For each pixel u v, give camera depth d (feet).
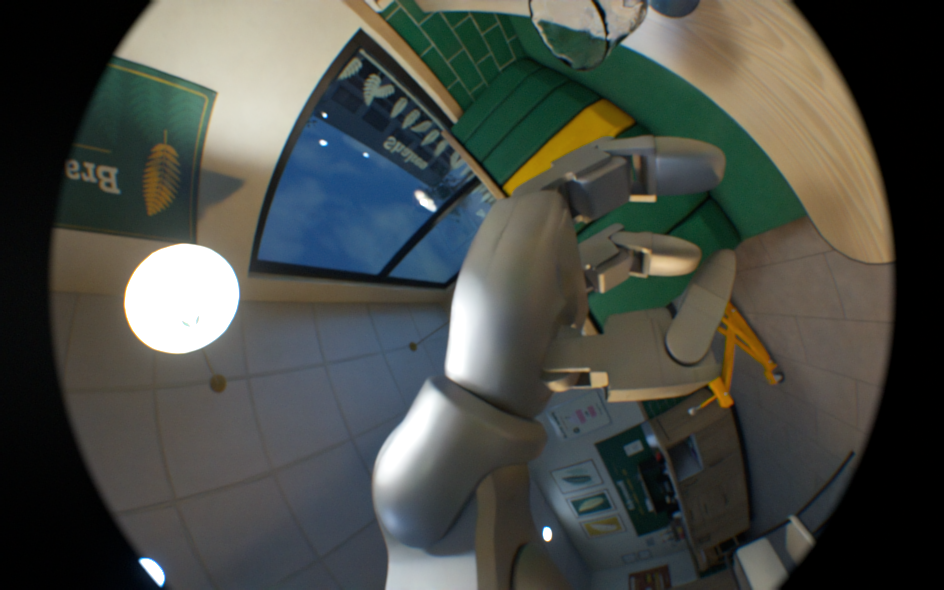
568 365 0.192
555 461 7.149
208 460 1.178
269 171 1.887
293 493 2.044
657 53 0.315
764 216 0.614
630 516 4.813
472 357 0.204
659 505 4.165
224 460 1.422
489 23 1.530
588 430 6.677
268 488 1.754
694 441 3.342
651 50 0.325
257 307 3.488
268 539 1.099
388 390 5.456
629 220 1.575
